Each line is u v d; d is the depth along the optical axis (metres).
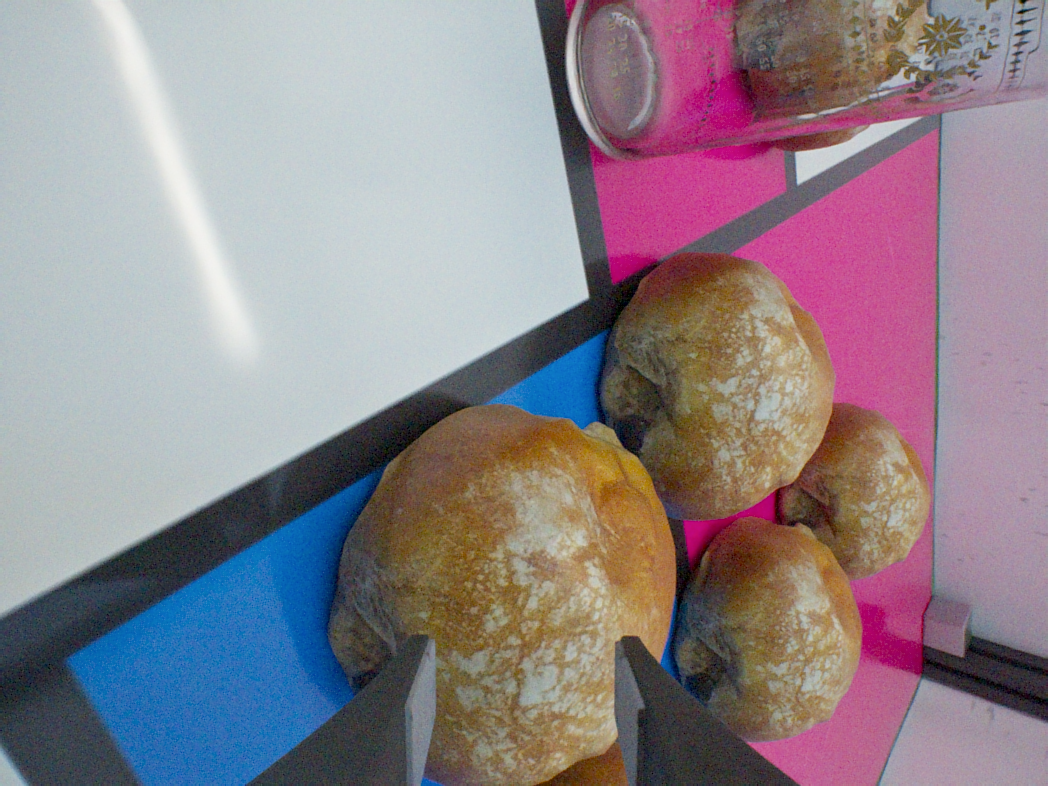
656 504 0.182
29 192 0.115
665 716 0.095
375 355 0.169
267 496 0.152
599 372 0.238
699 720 0.094
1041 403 0.565
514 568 0.141
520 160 0.198
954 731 0.641
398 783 0.095
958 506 0.640
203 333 0.138
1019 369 0.565
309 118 0.150
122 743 0.135
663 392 0.220
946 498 0.645
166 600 0.138
